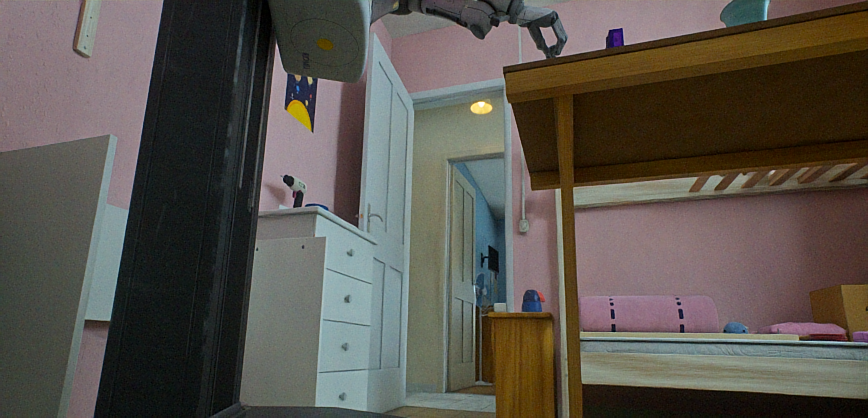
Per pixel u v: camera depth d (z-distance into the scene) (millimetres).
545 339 2288
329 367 2037
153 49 1684
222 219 586
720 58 746
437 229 4891
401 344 3360
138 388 517
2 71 1237
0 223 1054
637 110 989
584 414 2925
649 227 3035
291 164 2502
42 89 1326
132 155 1584
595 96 940
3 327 976
